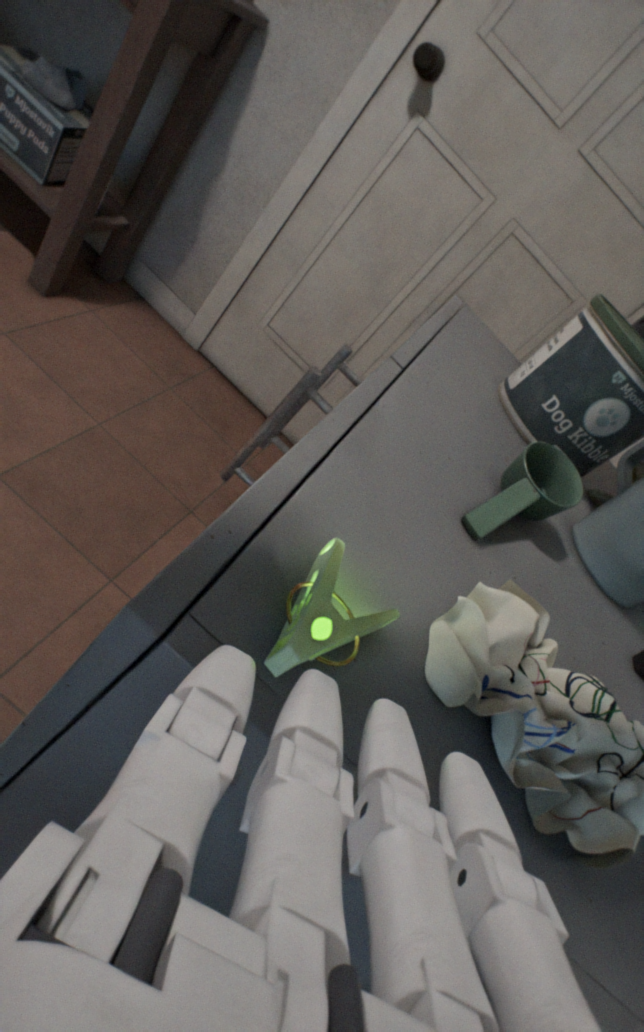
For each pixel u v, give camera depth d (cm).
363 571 31.7
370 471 38.4
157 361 163.3
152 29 108.0
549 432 63.8
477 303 144.4
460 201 134.6
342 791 9.0
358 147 136.2
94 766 28.4
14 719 89.7
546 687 33.9
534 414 64.2
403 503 38.9
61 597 106.0
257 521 28.6
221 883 30.1
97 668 24.0
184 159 152.3
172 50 140.1
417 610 33.0
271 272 158.7
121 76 114.2
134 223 156.3
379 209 141.4
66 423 129.5
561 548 53.9
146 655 23.1
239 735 8.8
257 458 168.5
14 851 39.4
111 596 112.8
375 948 7.1
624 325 63.9
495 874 9.2
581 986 25.0
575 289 135.1
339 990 5.1
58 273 144.4
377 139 134.1
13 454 116.1
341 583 29.9
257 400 180.5
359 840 9.4
